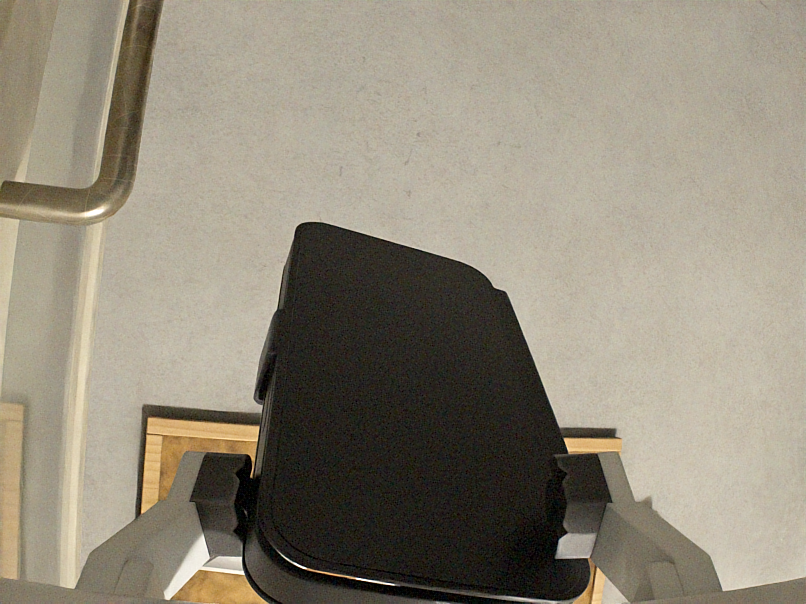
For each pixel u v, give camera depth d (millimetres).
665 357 940
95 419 725
